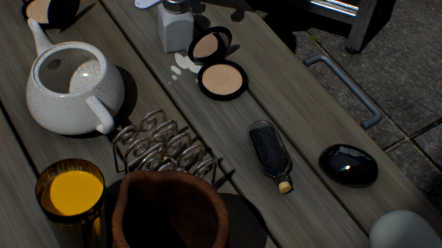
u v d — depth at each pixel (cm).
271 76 88.0
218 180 76.8
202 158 72.0
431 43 172.1
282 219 74.1
